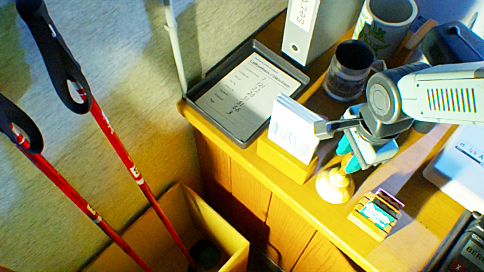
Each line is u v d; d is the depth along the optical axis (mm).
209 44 941
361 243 833
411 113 508
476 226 783
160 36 788
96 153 873
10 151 680
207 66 998
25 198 787
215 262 1544
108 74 744
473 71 408
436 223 852
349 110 663
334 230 845
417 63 550
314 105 980
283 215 1099
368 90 572
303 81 1000
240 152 924
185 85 937
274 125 808
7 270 873
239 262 1262
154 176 1163
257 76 1009
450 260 776
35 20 510
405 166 910
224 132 924
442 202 873
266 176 898
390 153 637
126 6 672
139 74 813
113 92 787
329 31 972
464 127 892
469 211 853
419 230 845
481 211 829
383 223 801
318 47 984
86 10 616
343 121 628
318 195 879
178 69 883
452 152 865
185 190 1269
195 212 1412
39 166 662
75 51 650
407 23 922
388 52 1000
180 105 979
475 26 991
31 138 603
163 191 1282
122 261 1303
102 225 888
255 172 913
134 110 879
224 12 905
